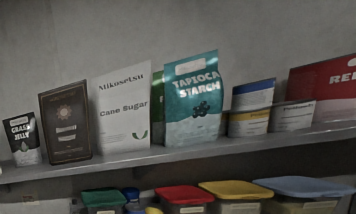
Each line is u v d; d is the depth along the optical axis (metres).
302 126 0.458
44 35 0.775
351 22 0.525
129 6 0.661
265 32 0.581
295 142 0.439
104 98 0.640
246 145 0.469
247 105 0.487
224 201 0.636
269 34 0.580
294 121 0.461
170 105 0.558
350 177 0.629
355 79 0.427
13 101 0.911
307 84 0.484
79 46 0.749
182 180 0.792
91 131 0.843
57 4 0.726
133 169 0.835
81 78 0.785
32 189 1.045
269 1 0.559
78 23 0.725
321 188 0.524
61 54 0.778
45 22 0.758
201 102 0.519
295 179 0.596
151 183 0.835
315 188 0.530
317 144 0.627
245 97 0.486
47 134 0.700
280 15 0.561
